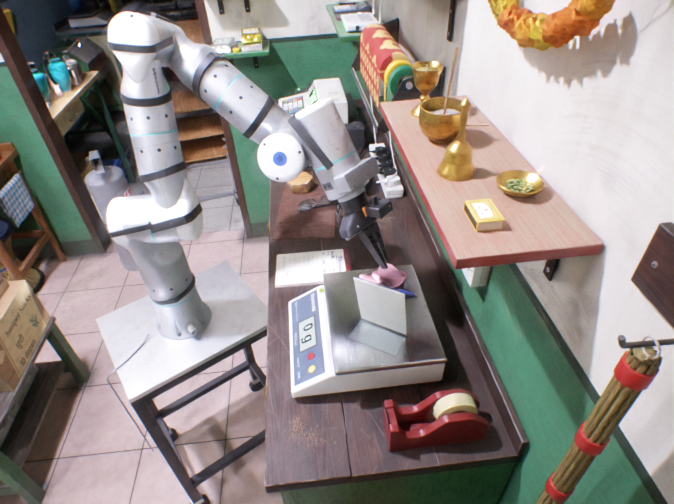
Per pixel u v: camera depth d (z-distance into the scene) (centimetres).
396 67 114.6
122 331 130.2
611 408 44.1
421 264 128.7
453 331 109.1
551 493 57.5
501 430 89.0
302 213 151.5
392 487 89.2
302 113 86.7
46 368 196.6
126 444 181.9
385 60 119.3
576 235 56.3
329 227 144.4
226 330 128.4
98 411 194.3
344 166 89.7
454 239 57.0
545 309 71.7
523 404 83.3
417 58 130.6
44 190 251.0
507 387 90.0
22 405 182.5
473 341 102.8
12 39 207.8
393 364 89.5
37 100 223.5
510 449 85.9
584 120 56.9
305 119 86.9
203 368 122.8
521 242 55.8
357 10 182.0
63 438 185.2
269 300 120.6
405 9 138.2
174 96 358.7
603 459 60.1
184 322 124.9
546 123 65.8
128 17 87.0
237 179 258.1
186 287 120.1
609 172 53.2
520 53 71.2
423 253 132.4
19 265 251.6
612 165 52.6
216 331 128.3
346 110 179.6
